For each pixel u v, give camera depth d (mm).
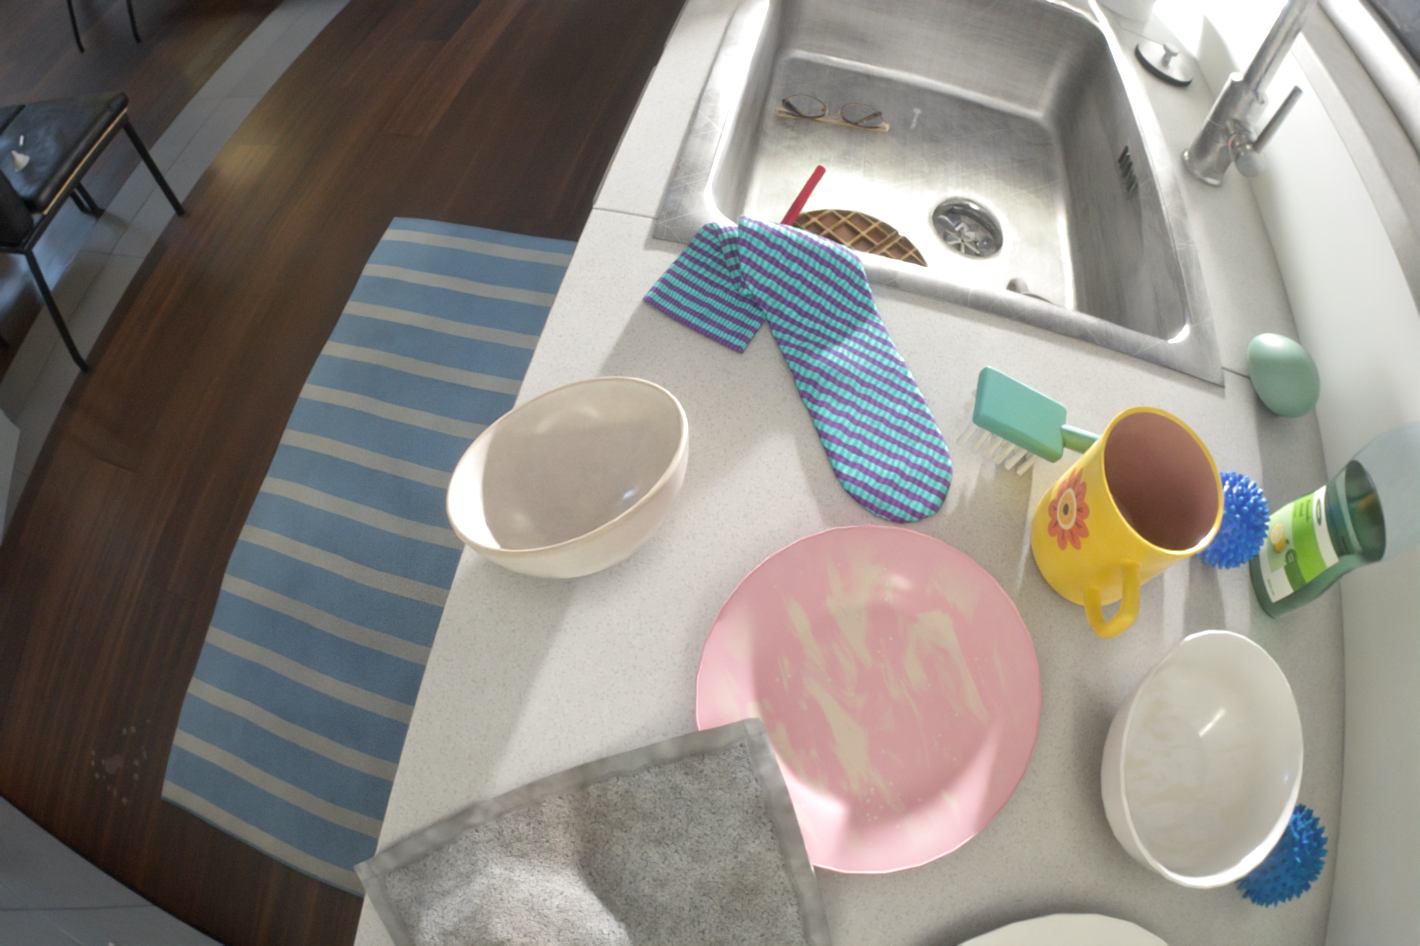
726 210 714
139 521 1377
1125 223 673
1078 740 390
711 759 362
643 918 339
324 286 1645
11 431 1421
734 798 353
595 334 499
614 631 417
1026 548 443
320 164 1833
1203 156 595
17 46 2437
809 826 356
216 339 1581
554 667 407
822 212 789
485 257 1669
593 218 544
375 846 1132
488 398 1516
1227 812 346
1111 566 371
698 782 361
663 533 442
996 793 360
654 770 373
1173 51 677
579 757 386
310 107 1953
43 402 1500
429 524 1398
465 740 387
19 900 642
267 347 1571
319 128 1904
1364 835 320
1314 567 367
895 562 419
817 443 470
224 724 1203
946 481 457
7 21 2629
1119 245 684
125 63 2189
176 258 1696
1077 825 368
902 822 358
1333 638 412
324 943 1049
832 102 896
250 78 2049
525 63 2017
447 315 1603
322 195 1779
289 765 1185
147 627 1278
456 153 1838
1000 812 373
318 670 1266
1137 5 738
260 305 1623
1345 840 337
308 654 1278
